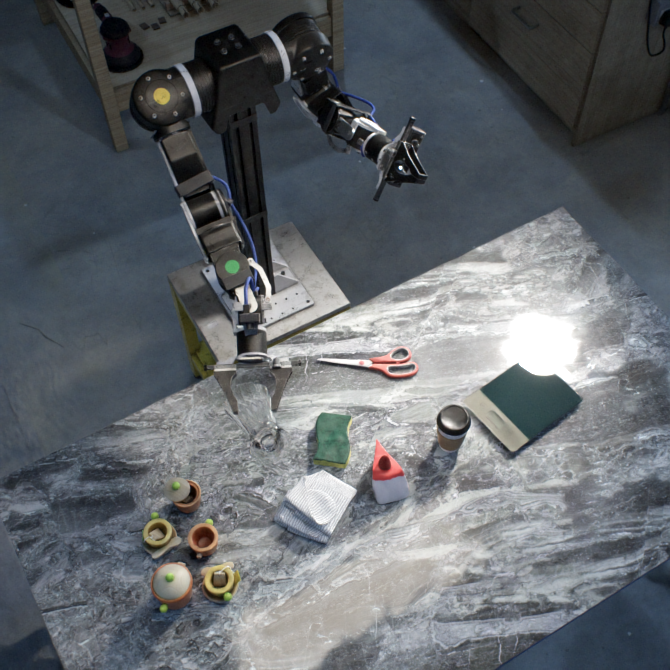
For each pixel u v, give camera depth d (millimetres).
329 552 1778
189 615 1714
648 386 1974
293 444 1906
